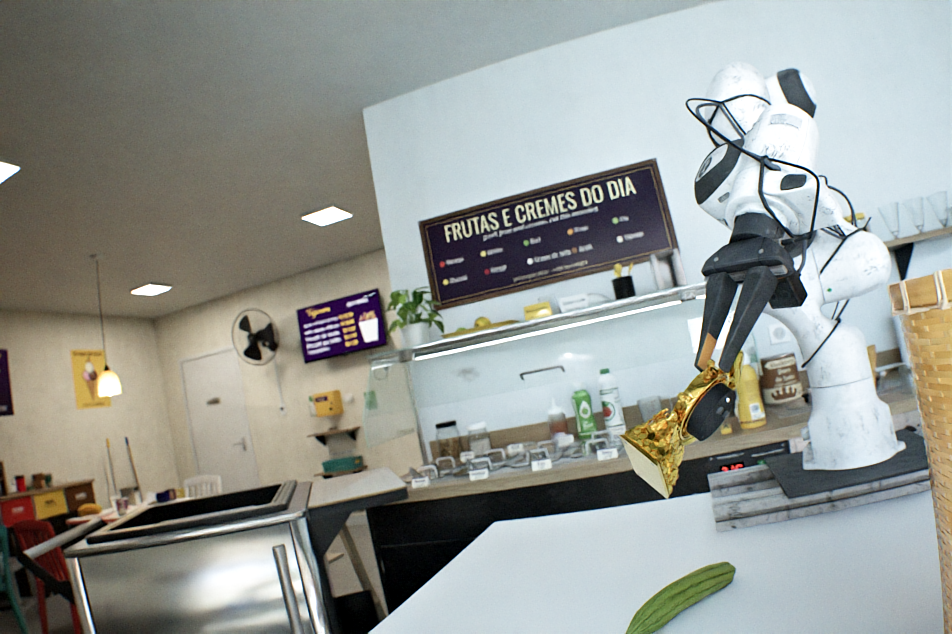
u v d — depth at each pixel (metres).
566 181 2.546
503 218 2.626
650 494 1.734
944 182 2.101
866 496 0.795
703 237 2.389
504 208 2.627
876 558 0.606
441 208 2.723
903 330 0.326
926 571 0.530
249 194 3.626
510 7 2.248
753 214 0.600
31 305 4.776
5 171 2.372
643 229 2.451
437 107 2.757
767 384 2.127
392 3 2.072
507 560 0.967
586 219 2.521
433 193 2.738
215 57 2.124
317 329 5.698
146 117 2.402
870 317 2.178
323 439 5.784
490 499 1.873
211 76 2.246
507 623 0.701
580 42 2.575
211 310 6.313
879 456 0.842
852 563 0.616
